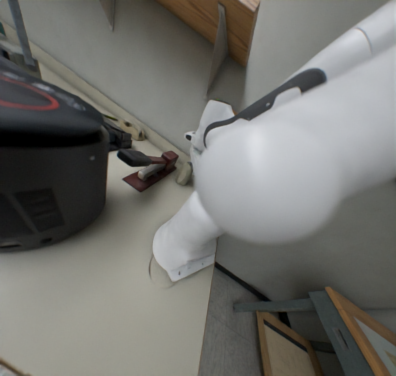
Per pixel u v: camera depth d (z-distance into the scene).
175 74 0.523
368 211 0.535
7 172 0.099
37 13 0.587
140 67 0.554
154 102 0.610
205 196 0.077
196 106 0.556
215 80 0.483
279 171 0.050
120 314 0.192
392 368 0.428
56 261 0.197
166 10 0.436
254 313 1.073
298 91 0.180
